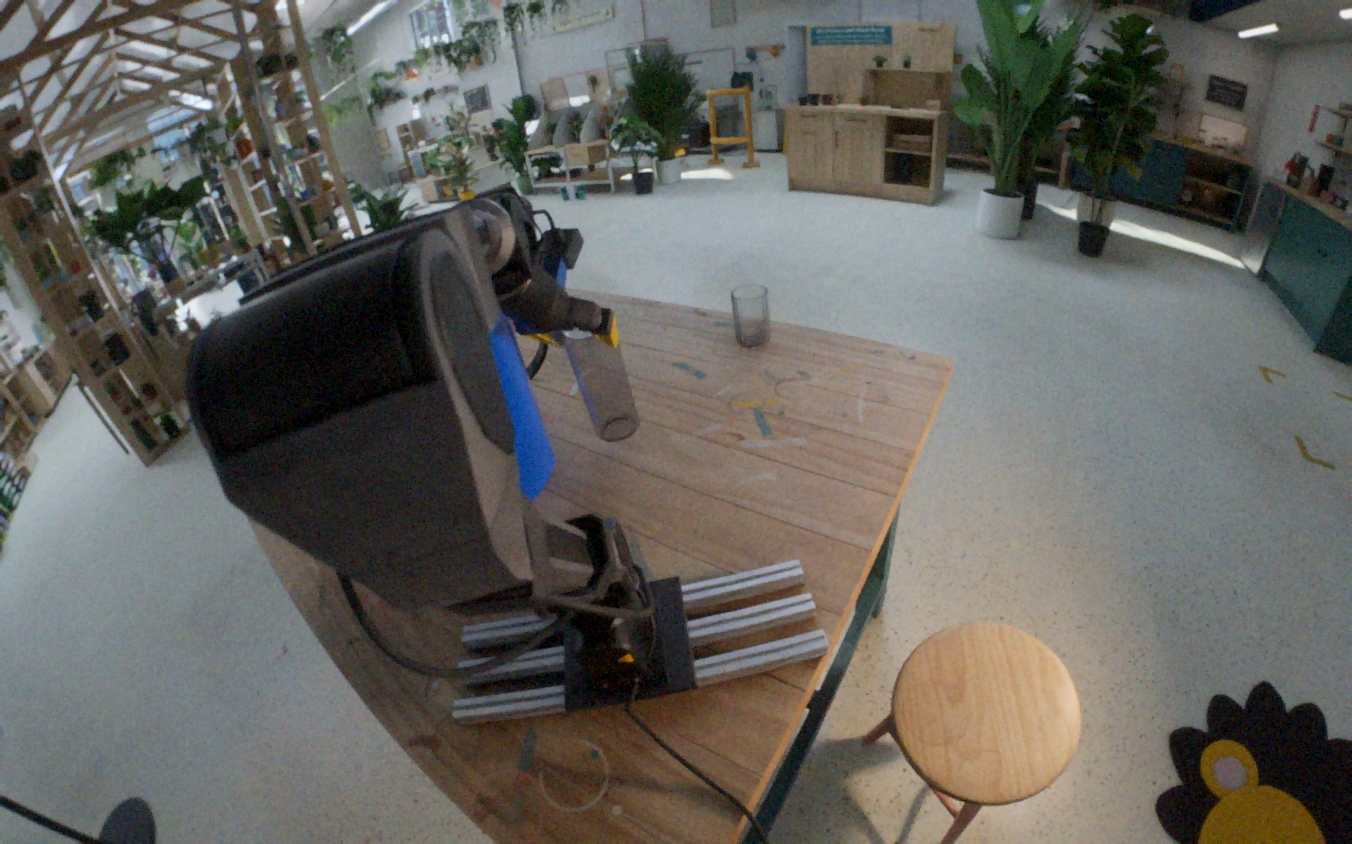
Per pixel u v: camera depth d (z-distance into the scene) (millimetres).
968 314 2638
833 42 4130
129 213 1742
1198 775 862
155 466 1757
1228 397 2057
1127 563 1384
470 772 349
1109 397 2051
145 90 1614
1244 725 927
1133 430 1874
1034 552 1443
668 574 535
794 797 947
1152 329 2574
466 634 445
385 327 94
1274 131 3834
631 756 381
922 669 738
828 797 947
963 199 4653
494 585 151
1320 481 1585
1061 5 4417
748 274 3094
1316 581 1229
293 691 979
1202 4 3318
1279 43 3332
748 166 6010
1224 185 4535
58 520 1274
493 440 128
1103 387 2110
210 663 963
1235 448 1769
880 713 1098
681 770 374
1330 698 923
